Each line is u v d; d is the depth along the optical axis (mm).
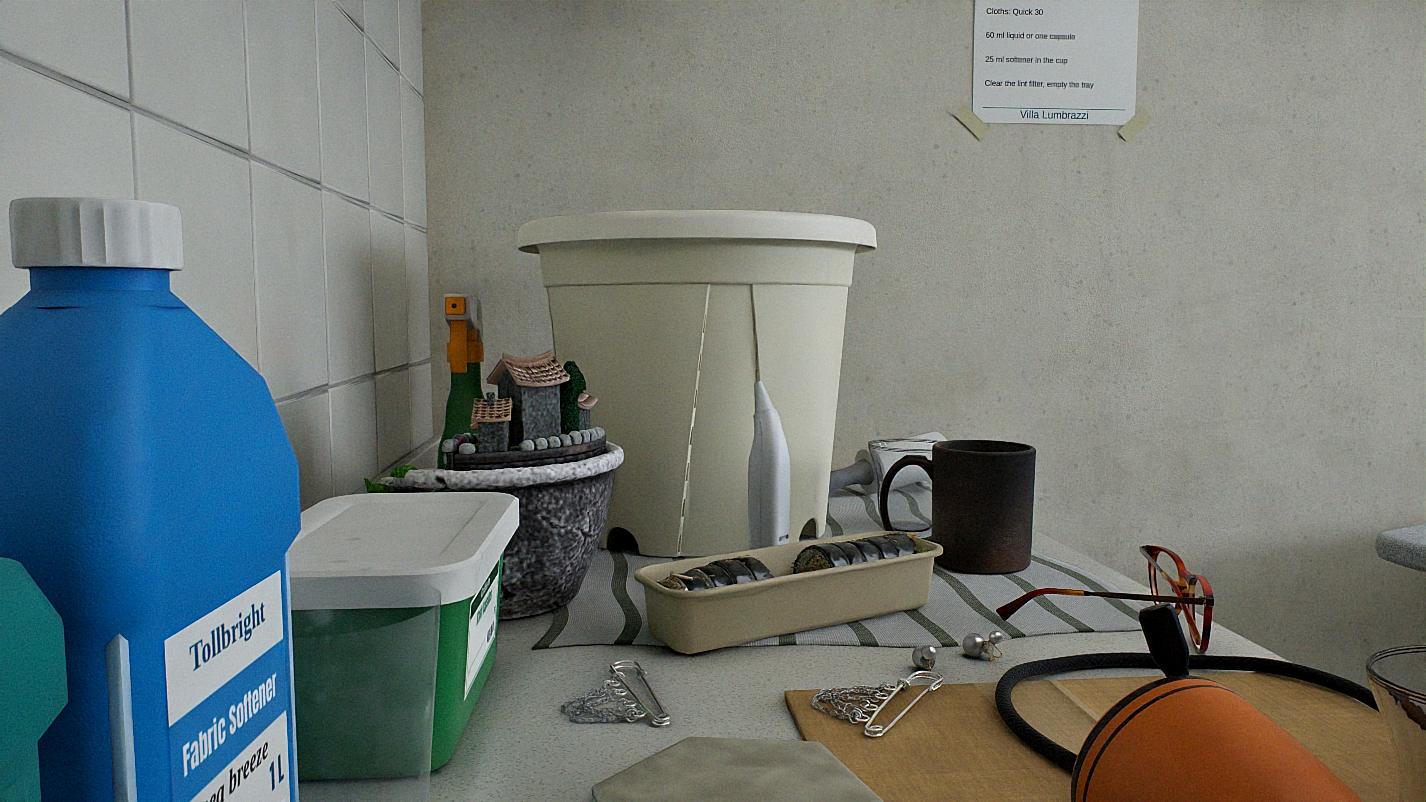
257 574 279
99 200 237
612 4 1205
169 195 507
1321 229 1316
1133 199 1288
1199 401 1321
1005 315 1285
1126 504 1324
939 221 1266
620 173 1223
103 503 213
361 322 889
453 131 1200
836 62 1236
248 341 614
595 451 706
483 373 1229
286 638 299
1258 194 1303
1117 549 1328
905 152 1254
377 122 958
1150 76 1276
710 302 822
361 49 899
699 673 590
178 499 231
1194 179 1293
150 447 224
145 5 483
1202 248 1302
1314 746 479
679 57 1218
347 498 597
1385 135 1313
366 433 902
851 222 854
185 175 527
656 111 1221
